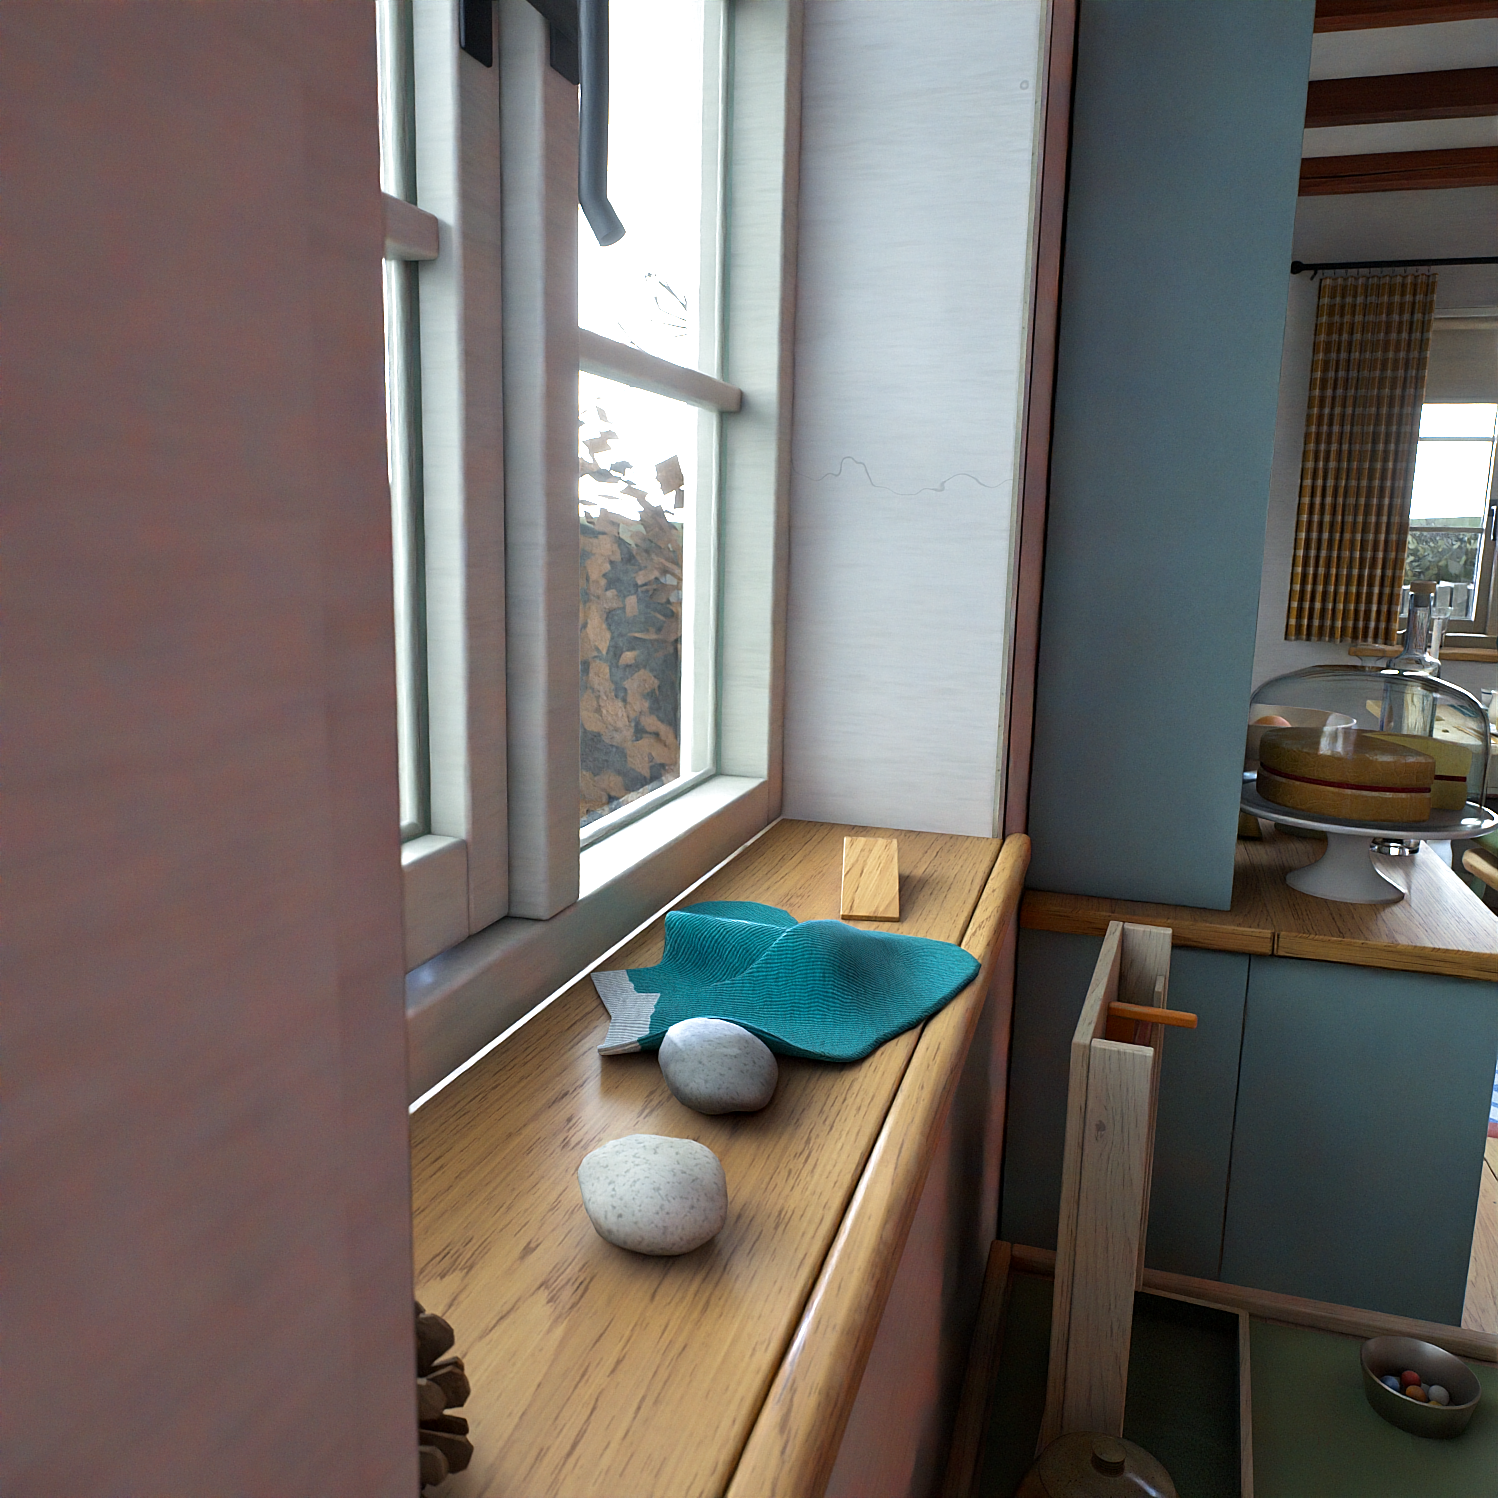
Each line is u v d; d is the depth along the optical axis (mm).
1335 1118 1229
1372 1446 953
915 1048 626
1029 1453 937
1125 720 1258
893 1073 587
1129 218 1183
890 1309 625
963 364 1001
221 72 121
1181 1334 1070
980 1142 1061
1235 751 1230
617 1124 530
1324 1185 1242
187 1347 129
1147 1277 1136
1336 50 2977
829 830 1064
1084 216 1194
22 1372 109
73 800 110
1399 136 3588
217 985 130
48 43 102
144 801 118
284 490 135
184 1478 130
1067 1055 1301
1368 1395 995
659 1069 585
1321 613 4262
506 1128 525
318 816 145
